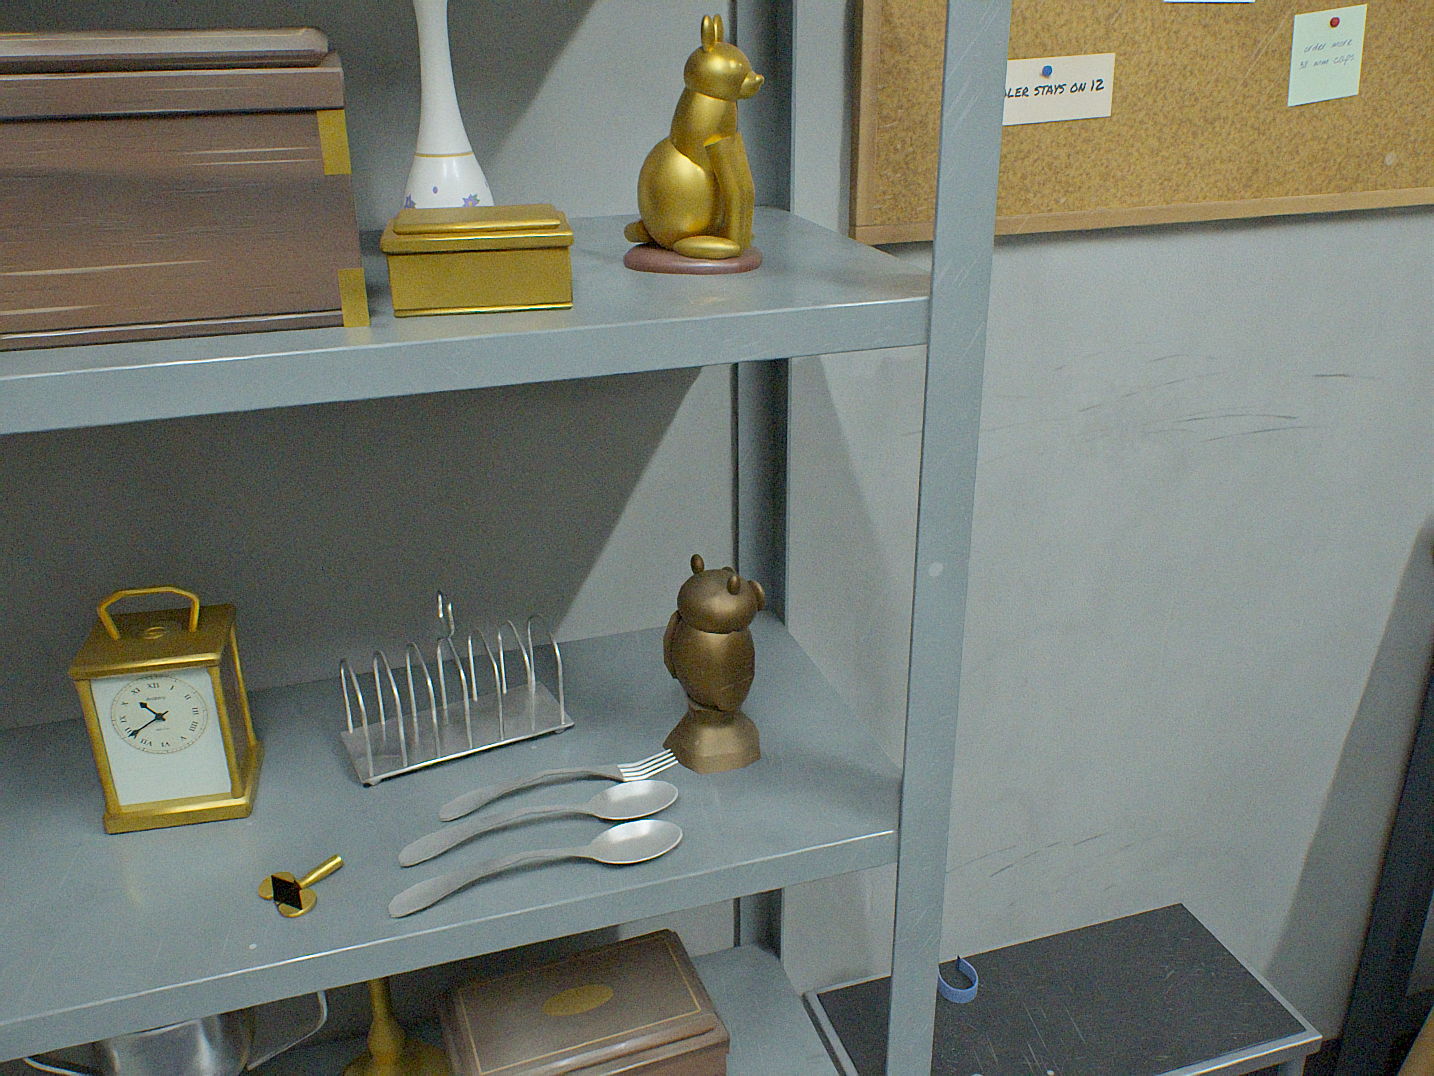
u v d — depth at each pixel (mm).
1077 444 1184
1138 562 1262
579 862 810
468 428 996
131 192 595
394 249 644
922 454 731
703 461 1070
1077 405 1168
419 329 640
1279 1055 1207
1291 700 1406
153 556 957
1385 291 1230
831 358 1071
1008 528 1196
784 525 1076
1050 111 1035
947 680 798
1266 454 1261
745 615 868
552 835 836
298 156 609
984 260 695
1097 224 1083
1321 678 1408
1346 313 1225
